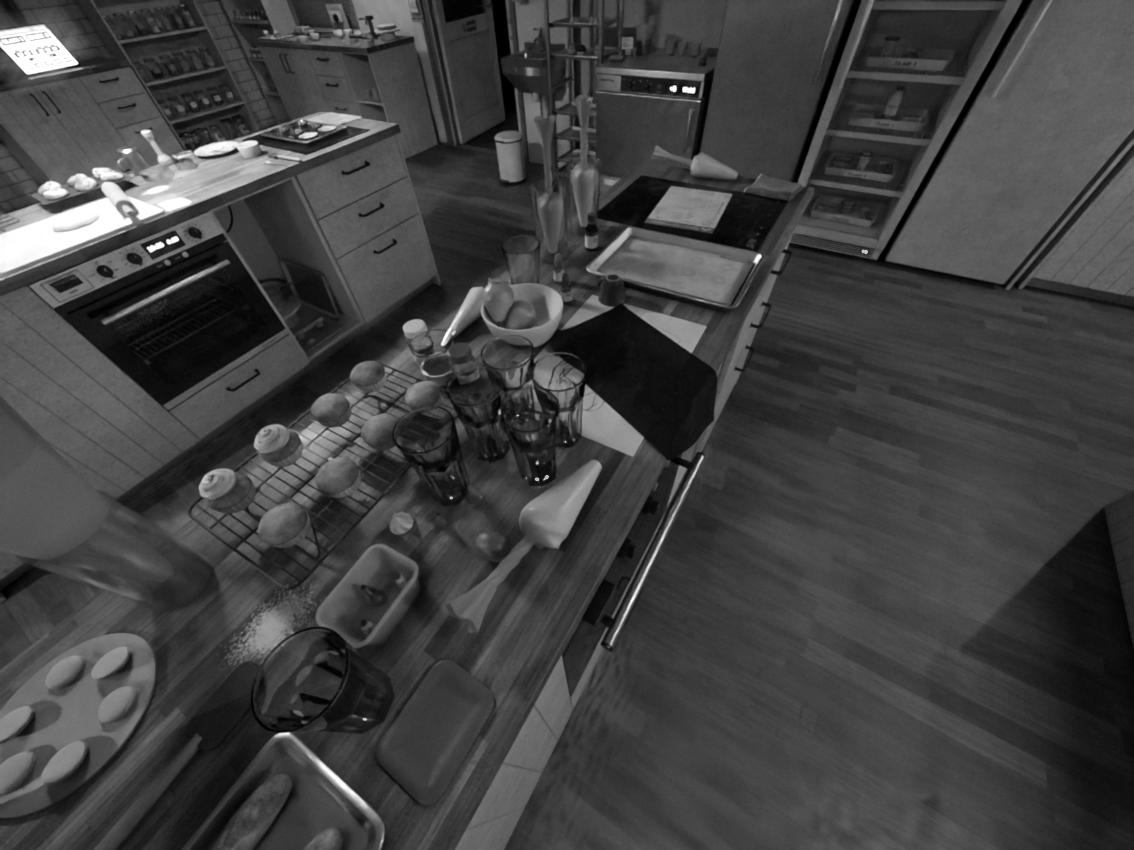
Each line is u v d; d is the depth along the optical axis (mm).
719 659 1342
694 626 1408
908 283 2617
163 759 497
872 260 2806
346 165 2042
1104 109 1903
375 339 2509
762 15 2258
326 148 1963
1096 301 2414
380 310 2525
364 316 2446
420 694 523
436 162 4432
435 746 491
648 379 868
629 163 3133
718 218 1309
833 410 1985
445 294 2788
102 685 547
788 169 2648
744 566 1530
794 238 2919
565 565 625
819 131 2450
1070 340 2216
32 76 3654
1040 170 2121
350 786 460
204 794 474
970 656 1315
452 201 3760
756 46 2351
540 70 3329
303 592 617
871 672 1300
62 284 1382
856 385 2081
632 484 709
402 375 914
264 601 612
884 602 1428
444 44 4118
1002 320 2346
